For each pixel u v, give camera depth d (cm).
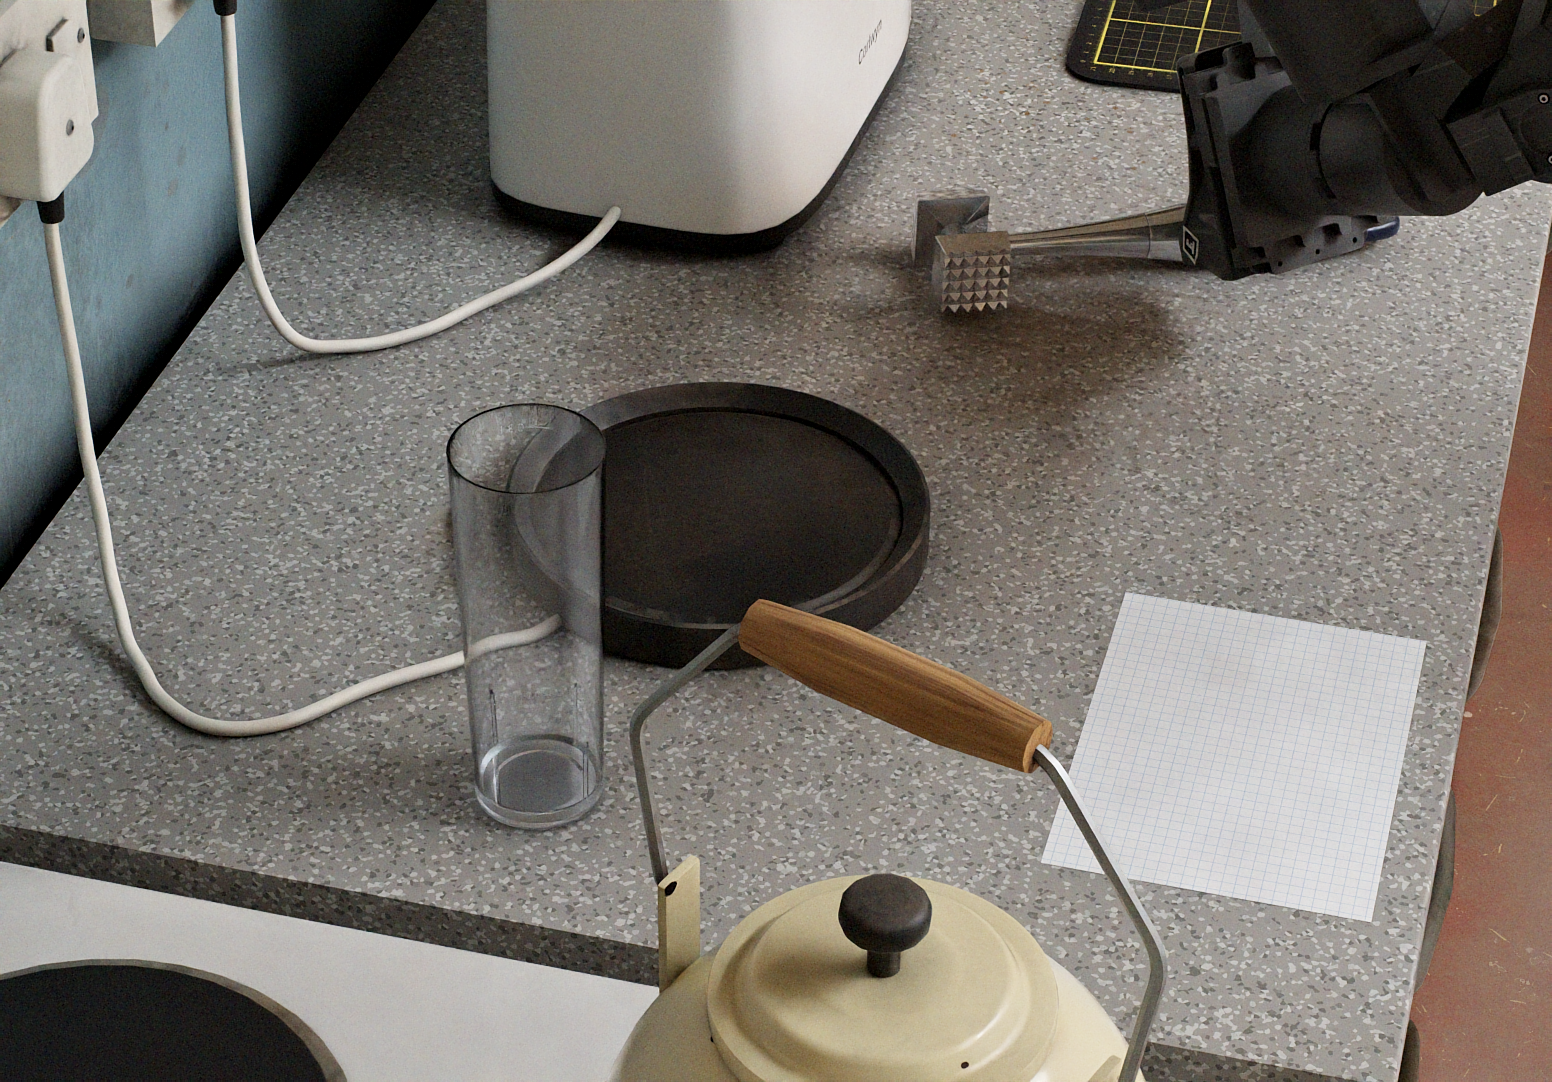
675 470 155.9
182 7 154.8
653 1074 109.4
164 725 144.0
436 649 148.1
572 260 170.7
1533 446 321.2
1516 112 143.6
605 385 164.2
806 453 157.0
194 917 133.0
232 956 131.3
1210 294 170.9
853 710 145.1
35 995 128.4
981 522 155.7
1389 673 147.2
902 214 176.6
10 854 139.8
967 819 139.7
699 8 165.4
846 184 179.0
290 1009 129.0
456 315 167.9
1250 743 143.5
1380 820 139.7
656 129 169.3
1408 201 148.3
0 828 139.2
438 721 144.3
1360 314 169.5
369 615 150.0
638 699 145.6
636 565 150.2
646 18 166.3
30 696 145.4
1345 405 163.3
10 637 148.6
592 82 169.0
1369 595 151.6
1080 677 146.9
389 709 144.9
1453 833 156.2
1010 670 147.3
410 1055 127.2
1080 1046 109.1
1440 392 164.2
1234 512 156.4
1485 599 177.2
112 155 158.7
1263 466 159.3
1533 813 280.2
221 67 169.5
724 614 147.5
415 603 150.7
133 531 154.7
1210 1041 129.8
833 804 140.3
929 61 189.4
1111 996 131.6
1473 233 175.6
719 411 160.1
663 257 173.2
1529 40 142.4
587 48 168.1
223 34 156.5
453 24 192.3
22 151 137.6
